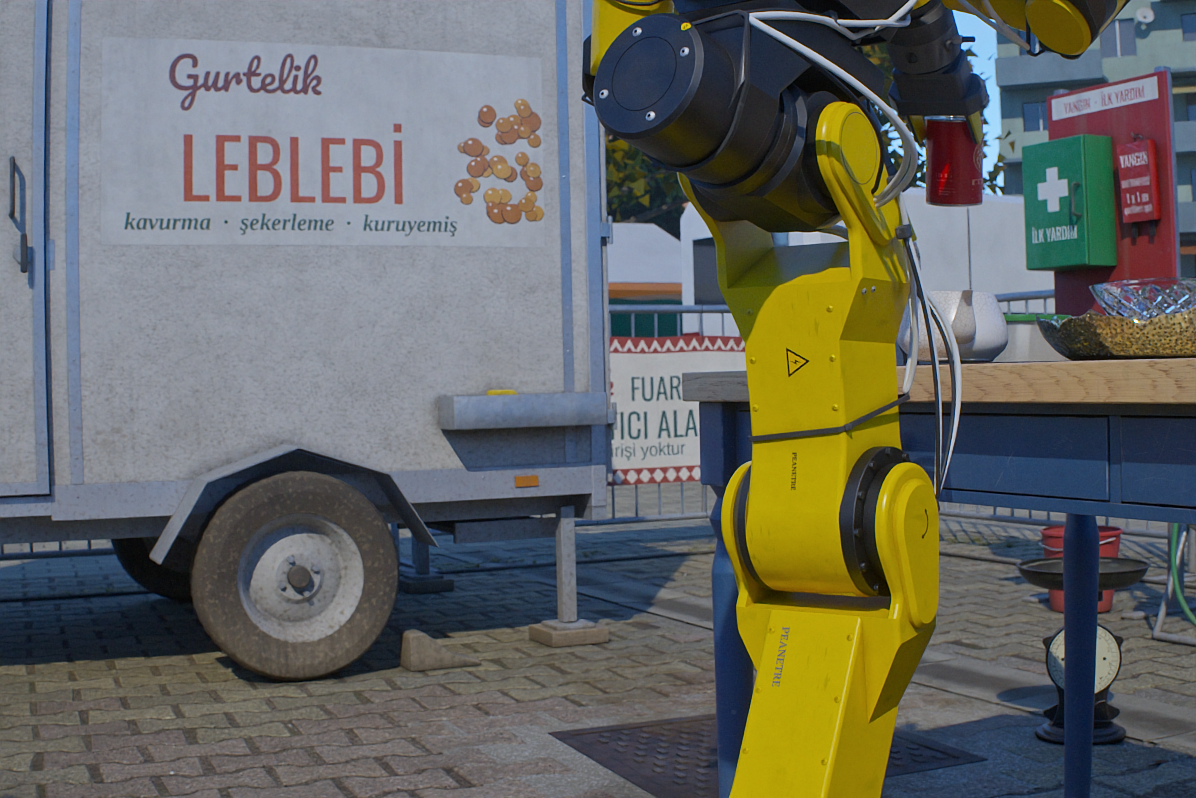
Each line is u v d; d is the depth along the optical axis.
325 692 3.760
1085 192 4.690
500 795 2.781
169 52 3.864
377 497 4.129
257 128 3.972
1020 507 1.536
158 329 3.869
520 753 3.114
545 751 3.128
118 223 3.818
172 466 3.889
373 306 4.121
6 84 3.660
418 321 4.177
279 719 3.450
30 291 3.700
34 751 3.106
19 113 3.677
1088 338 1.635
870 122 1.275
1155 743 2.983
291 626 3.926
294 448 3.844
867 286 1.372
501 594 5.534
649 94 1.227
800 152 1.309
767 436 1.430
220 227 3.935
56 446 3.757
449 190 4.210
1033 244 4.920
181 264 3.892
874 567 1.392
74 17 3.751
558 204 4.353
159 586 5.355
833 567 1.393
